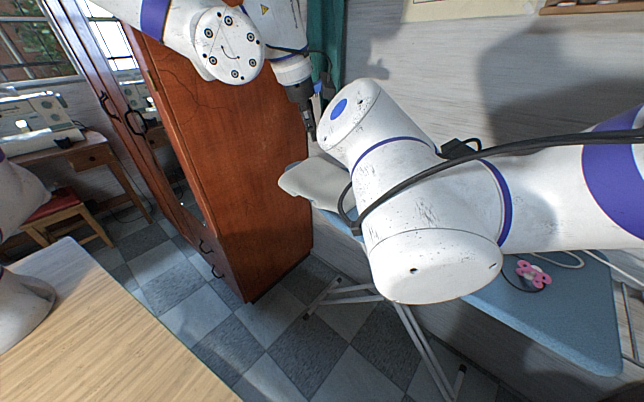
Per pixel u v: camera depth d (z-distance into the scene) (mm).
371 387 1026
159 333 463
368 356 1123
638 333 627
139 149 1242
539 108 551
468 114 651
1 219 473
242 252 1087
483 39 560
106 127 1814
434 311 1115
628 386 704
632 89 453
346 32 771
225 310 1325
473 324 992
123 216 2032
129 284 1478
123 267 1587
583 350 383
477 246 154
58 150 1381
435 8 591
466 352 1100
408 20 638
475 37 567
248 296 1251
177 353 433
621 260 580
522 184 194
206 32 319
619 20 427
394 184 201
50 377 407
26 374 412
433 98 691
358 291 1401
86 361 426
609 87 470
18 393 390
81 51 1020
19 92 1449
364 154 252
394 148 230
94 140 1499
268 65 825
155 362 422
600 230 165
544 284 476
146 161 1272
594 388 776
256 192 1011
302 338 1195
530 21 498
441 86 663
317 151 1136
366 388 1024
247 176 942
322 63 831
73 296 533
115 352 437
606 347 385
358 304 1335
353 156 267
